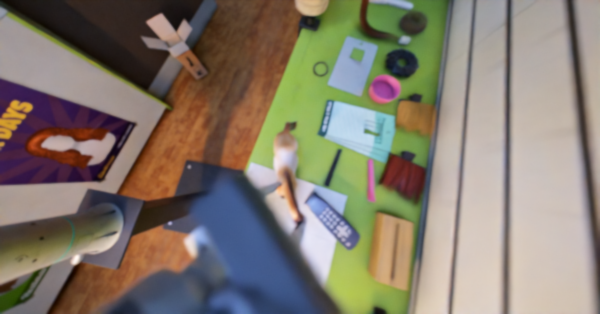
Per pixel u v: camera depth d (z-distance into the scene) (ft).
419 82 1.631
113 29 3.274
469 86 1.335
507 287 0.784
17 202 2.508
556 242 0.667
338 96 1.587
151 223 2.304
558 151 0.740
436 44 1.746
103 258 1.736
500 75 1.089
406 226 1.199
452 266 1.011
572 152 0.701
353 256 1.252
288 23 5.554
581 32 0.790
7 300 2.739
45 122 2.513
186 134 4.568
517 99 0.954
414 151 1.457
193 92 4.891
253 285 0.242
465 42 1.472
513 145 0.903
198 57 5.197
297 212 0.861
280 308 0.234
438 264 1.082
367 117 1.516
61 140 2.743
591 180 0.658
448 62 1.599
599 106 0.672
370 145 1.451
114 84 3.209
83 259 1.732
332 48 1.726
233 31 5.458
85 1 2.809
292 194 0.896
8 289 2.708
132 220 1.828
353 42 1.743
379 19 1.826
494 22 1.257
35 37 2.200
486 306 0.802
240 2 5.773
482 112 1.125
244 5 5.740
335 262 1.242
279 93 1.592
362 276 1.220
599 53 0.717
